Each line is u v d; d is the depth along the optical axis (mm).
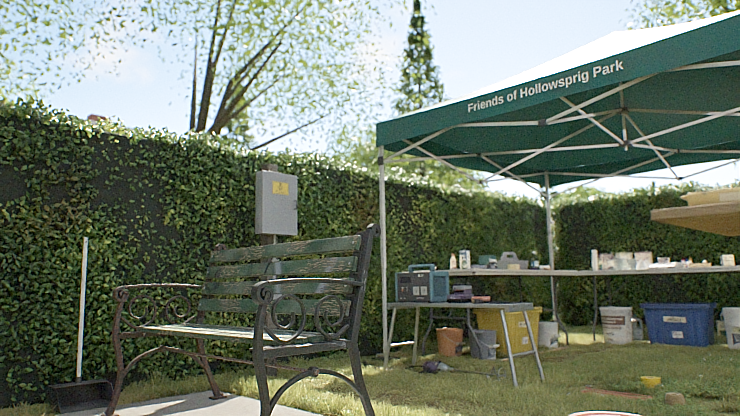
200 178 3897
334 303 2267
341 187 4893
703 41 3056
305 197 4480
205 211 3923
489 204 6489
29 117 3183
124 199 3526
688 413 2445
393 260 5226
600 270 5592
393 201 5357
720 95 5103
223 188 4032
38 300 3082
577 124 6061
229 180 4017
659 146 5953
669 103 5340
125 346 3356
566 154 6587
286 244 2648
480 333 4462
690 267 5018
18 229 3065
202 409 2832
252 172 4242
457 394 3001
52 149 3258
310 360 4266
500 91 3968
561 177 6880
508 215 6857
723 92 5070
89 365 3236
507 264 5574
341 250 2350
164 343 3606
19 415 2684
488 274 4376
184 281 3739
